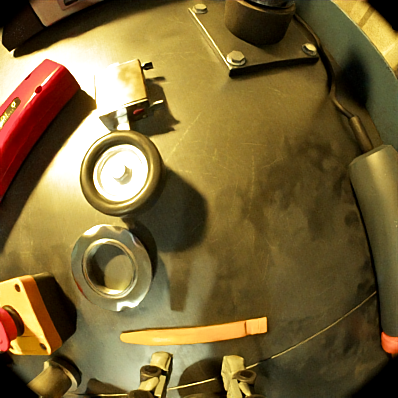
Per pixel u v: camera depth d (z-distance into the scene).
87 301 0.174
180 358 0.167
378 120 0.192
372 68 0.164
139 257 0.166
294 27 0.209
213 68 0.208
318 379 0.159
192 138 0.196
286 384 0.160
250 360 0.166
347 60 0.195
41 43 0.221
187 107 0.201
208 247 0.183
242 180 0.191
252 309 0.175
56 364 0.149
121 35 0.217
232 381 0.094
